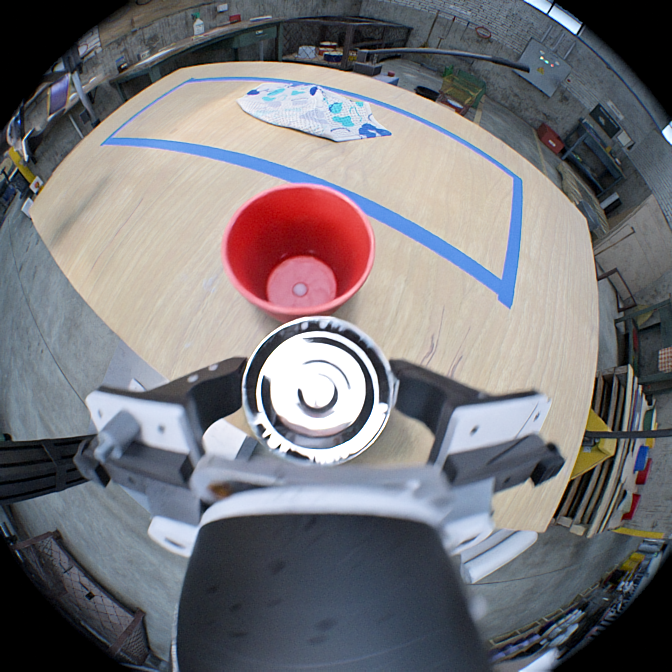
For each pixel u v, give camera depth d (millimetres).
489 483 57
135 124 296
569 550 898
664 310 728
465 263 286
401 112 359
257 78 358
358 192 289
